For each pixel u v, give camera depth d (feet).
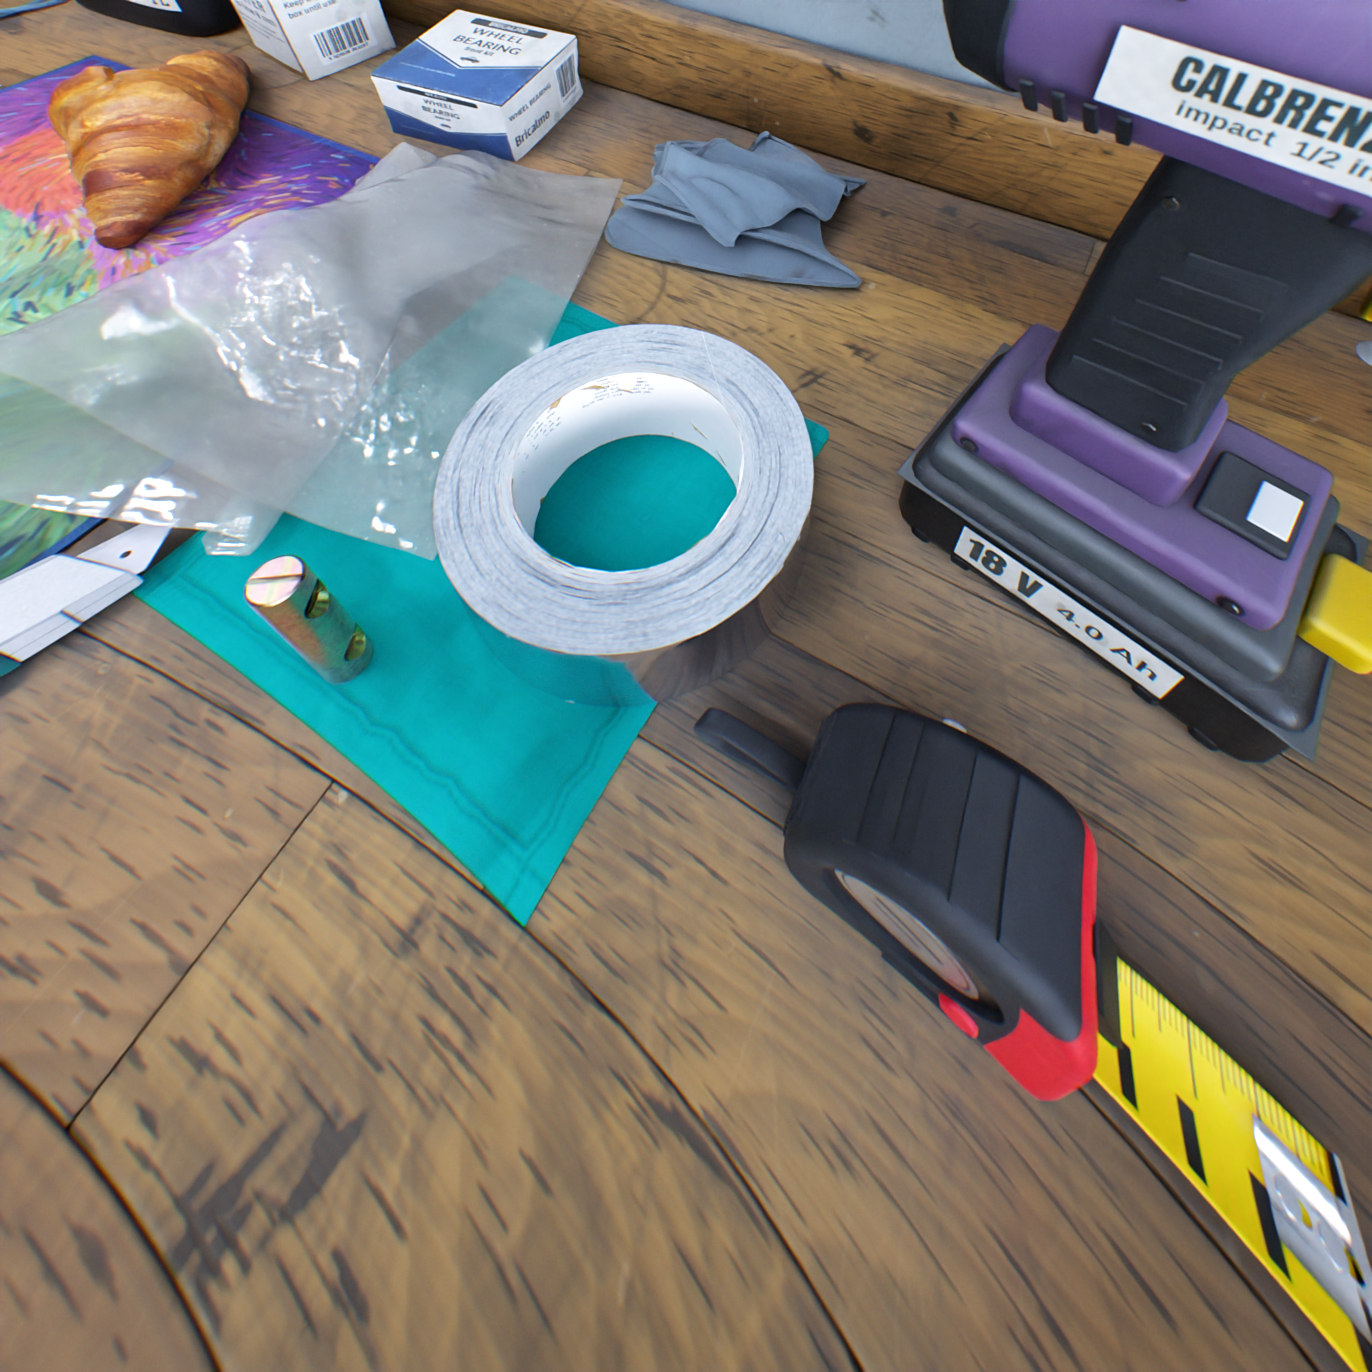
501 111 1.510
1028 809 0.706
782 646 0.983
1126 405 0.810
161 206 1.418
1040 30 0.579
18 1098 0.815
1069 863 0.701
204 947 0.840
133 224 1.394
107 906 0.863
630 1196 0.757
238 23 1.918
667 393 1.089
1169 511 0.855
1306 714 0.838
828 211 1.430
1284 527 0.833
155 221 1.422
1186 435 0.793
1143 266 0.704
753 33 1.544
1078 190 1.421
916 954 0.768
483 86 1.535
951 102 1.417
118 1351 0.757
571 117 1.710
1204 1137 0.767
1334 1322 0.743
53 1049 0.824
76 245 1.419
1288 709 0.834
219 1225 0.770
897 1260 0.749
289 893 0.852
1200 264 0.665
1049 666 0.977
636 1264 0.746
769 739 0.853
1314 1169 0.769
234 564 1.043
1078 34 0.561
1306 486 0.880
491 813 0.873
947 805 0.706
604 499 1.102
